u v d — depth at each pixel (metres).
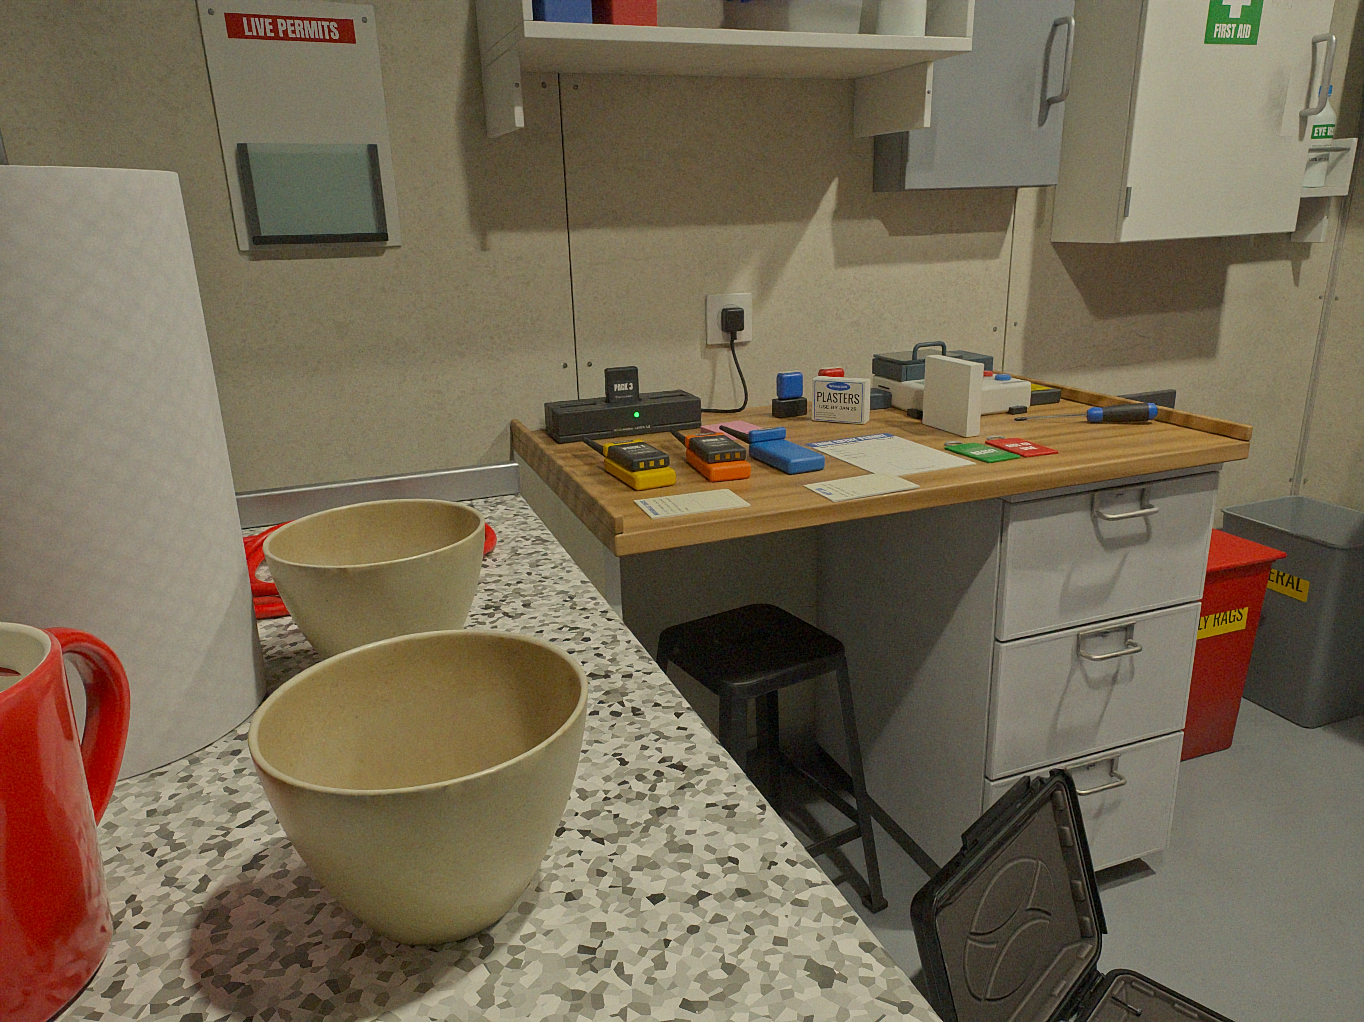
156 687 0.387
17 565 0.353
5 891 0.255
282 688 0.306
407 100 1.430
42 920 0.265
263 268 1.419
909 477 1.292
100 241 0.347
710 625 1.587
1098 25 1.741
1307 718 2.124
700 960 0.286
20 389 0.339
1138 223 1.756
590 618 0.524
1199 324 2.116
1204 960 1.502
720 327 1.694
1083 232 1.830
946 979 1.176
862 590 1.754
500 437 1.614
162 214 0.371
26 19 1.250
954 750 1.548
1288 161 1.845
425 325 1.522
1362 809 1.856
